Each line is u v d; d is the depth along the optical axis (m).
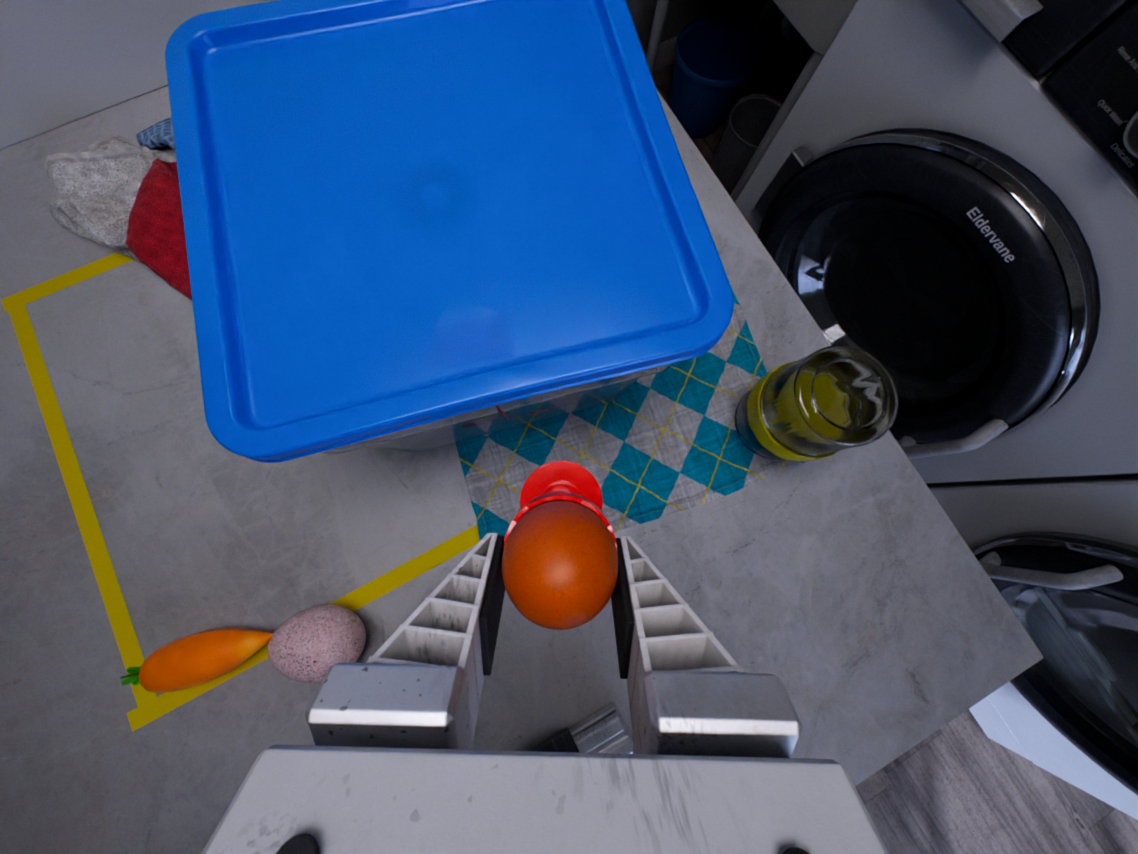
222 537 0.416
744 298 0.475
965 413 0.655
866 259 1.037
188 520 0.418
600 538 0.114
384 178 0.264
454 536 0.420
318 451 0.233
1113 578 0.576
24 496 0.420
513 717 0.391
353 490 0.427
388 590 0.409
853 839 0.064
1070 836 1.055
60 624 0.398
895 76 0.561
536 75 0.281
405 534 0.420
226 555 0.413
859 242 1.020
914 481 0.439
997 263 0.523
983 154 0.510
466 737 0.092
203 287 0.238
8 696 0.386
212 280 0.239
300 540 0.417
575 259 0.256
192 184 0.250
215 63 0.278
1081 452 0.585
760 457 0.440
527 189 0.264
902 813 1.057
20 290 0.460
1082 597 0.916
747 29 1.243
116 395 0.440
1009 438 0.661
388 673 0.088
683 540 0.424
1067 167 0.464
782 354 0.463
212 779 0.377
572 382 0.241
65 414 0.436
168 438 0.433
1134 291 0.465
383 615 0.405
